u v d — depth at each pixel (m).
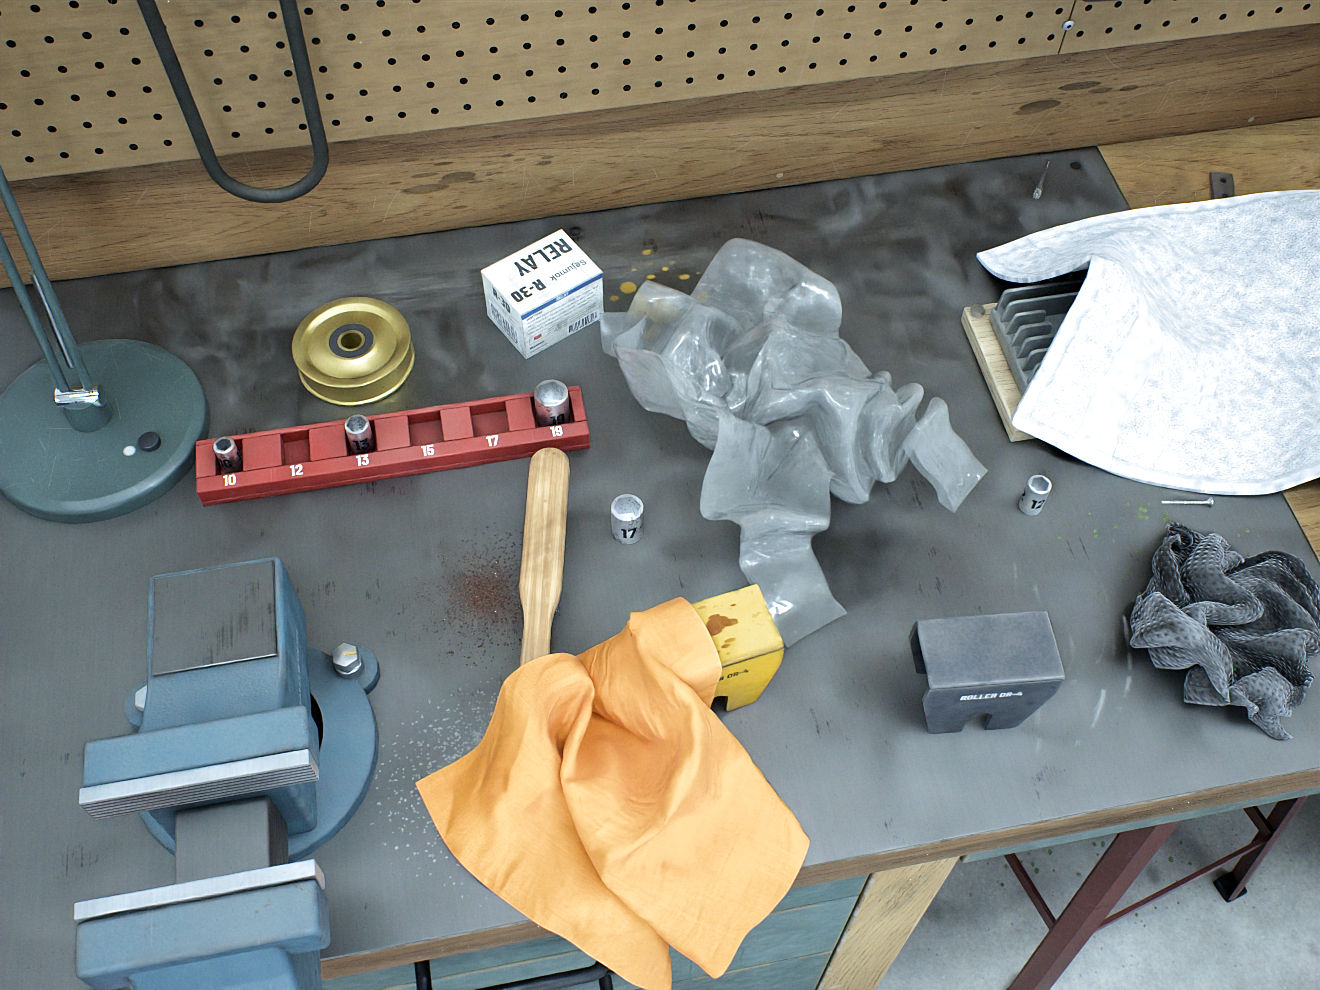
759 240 1.179
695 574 0.992
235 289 1.138
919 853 0.900
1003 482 1.042
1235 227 1.182
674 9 1.003
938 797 0.900
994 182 1.223
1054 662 0.868
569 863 0.870
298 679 0.861
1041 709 0.937
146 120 0.994
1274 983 1.709
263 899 0.704
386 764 0.907
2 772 0.900
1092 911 1.456
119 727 0.919
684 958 1.118
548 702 0.893
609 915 0.856
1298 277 1.130
